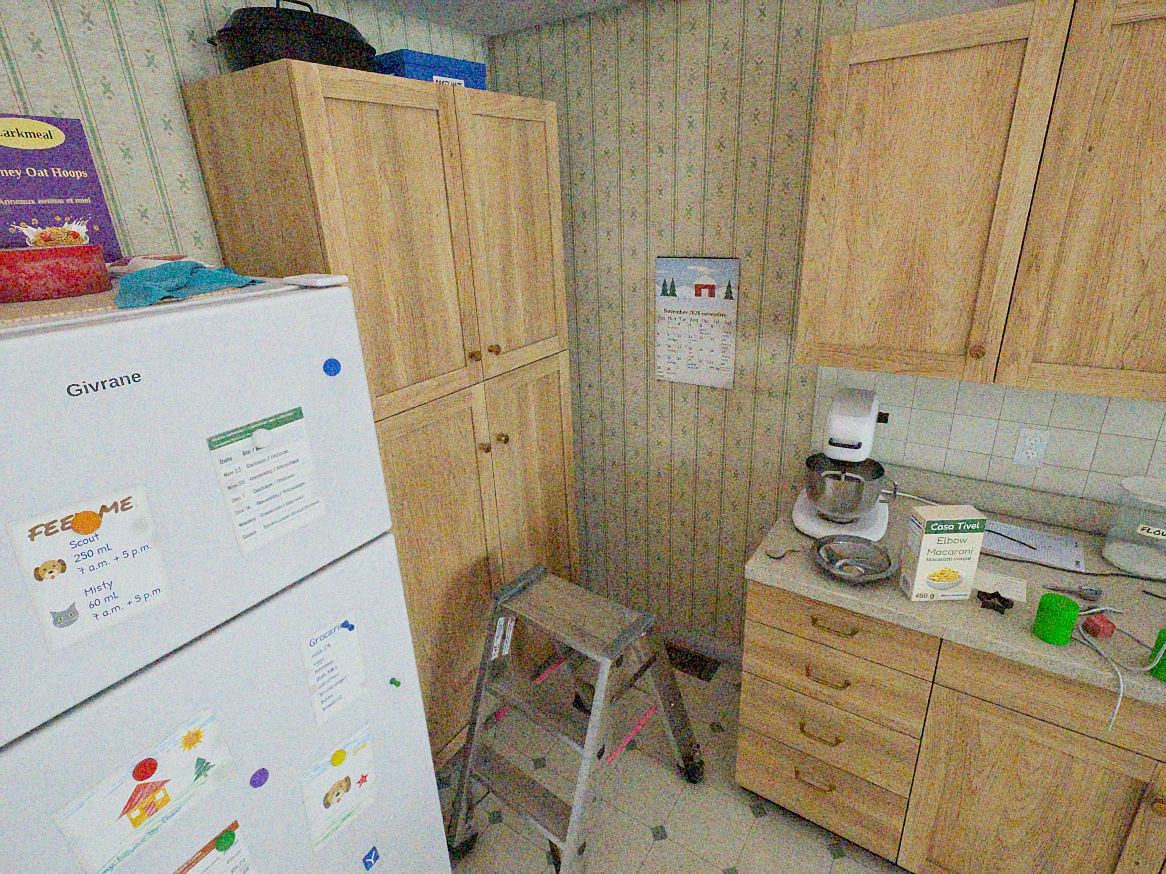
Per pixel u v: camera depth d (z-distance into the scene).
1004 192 1.286
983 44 1.233
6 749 0.751
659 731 2.198
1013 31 1.201
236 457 0.912
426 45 2.003
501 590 1.743
